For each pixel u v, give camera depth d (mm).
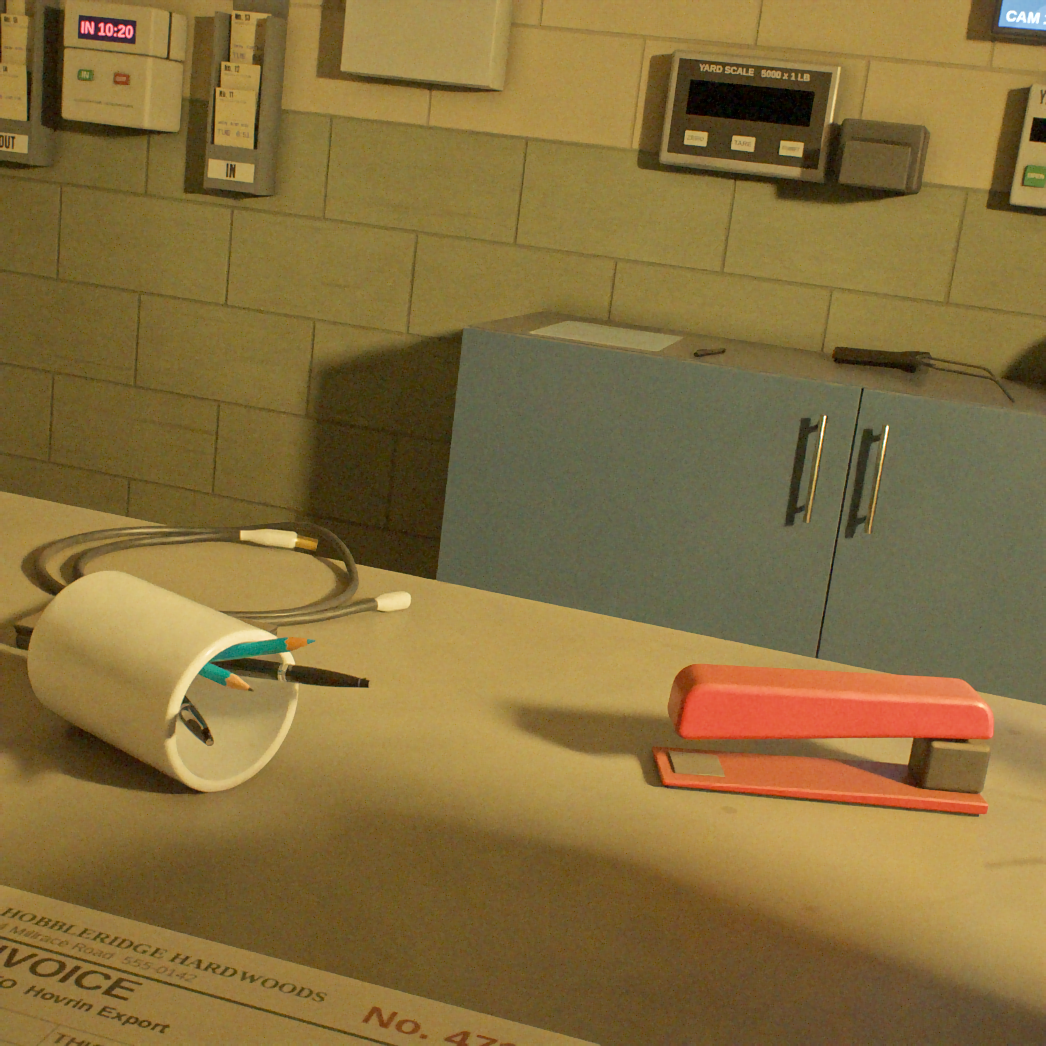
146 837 550
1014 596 2190
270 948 485
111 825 556
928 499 2203
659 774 657
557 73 2710
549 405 2357
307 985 465
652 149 2683
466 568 2453
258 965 473
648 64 2657
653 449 2318
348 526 3012
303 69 2860
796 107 2519
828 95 2500
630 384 2310
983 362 2576
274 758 634
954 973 522
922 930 550
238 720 626
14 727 633
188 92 2943
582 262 2761
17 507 981
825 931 541
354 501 2997
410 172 2832
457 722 699
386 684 737
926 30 2505
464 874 551
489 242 2810
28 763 600
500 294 2822
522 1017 463
